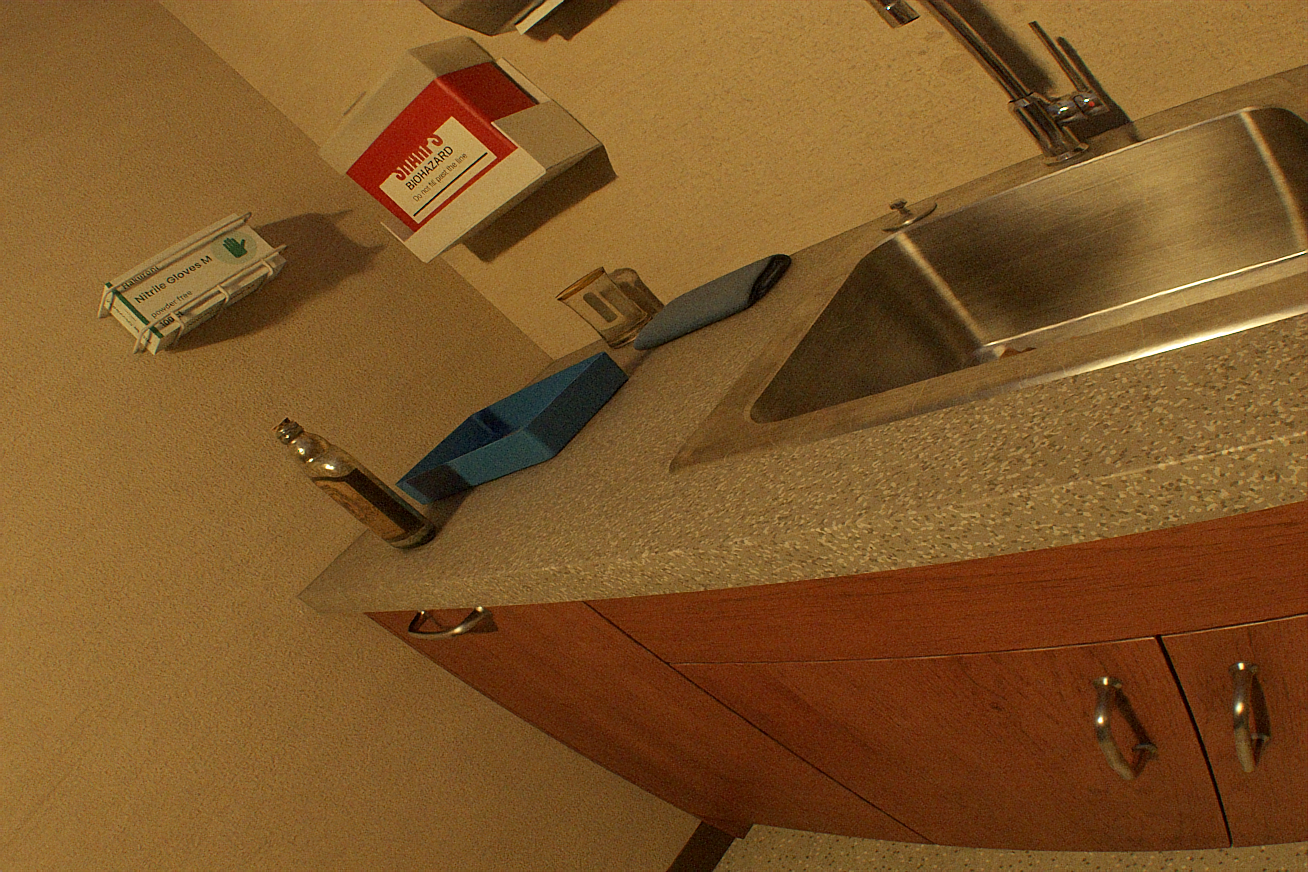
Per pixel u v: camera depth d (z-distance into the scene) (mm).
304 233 1063
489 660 872
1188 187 522
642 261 1049
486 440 1005
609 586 487
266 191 1035
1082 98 540
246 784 786
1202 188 515
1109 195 574
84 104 846
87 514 773
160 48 941
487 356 1215
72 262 819
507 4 686
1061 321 695
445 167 904
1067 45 562
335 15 876
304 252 1056
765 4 671
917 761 615
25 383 753
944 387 388
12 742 613
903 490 335
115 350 843
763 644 547
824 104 749
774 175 854
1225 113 451
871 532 336
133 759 707
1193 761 435
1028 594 379
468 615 732
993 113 668
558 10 765
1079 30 541
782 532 368
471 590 600
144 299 816
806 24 674
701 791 997
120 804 670
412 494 896
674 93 814
